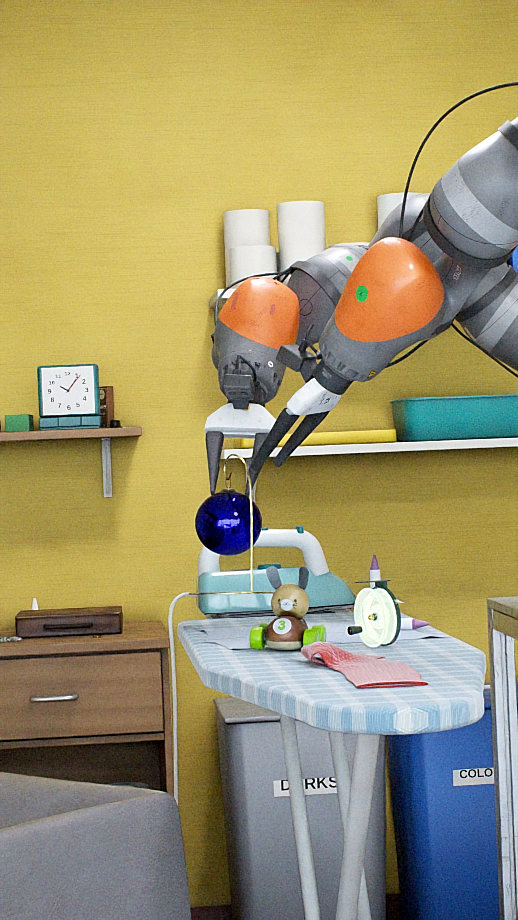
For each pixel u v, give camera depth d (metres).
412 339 2.492
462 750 3.994
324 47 4.334
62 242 4.272
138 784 4.043
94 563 4.279
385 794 4.010
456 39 4.366
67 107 4.273
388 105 4.350
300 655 2.372
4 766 4.238
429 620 4.359
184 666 4.300
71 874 2.126
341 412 4.338
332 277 2.941
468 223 2.359
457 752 3.993
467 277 2.496
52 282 4.270
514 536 4.380
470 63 4.370
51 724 3.841
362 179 4.343
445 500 4.363
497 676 3.244
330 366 2.538
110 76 4.283
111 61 4.284
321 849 3.970
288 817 3.960
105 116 4.282
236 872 3.982
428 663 2.226
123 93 4.287
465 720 1.895
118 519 4.285
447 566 4.364
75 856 2.134
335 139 4.337
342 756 2.672
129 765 4.267
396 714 1.863
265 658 2.354
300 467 4.328
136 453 4.289
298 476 4.328
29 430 4.125
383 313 2.449
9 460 4.259
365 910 2.504
